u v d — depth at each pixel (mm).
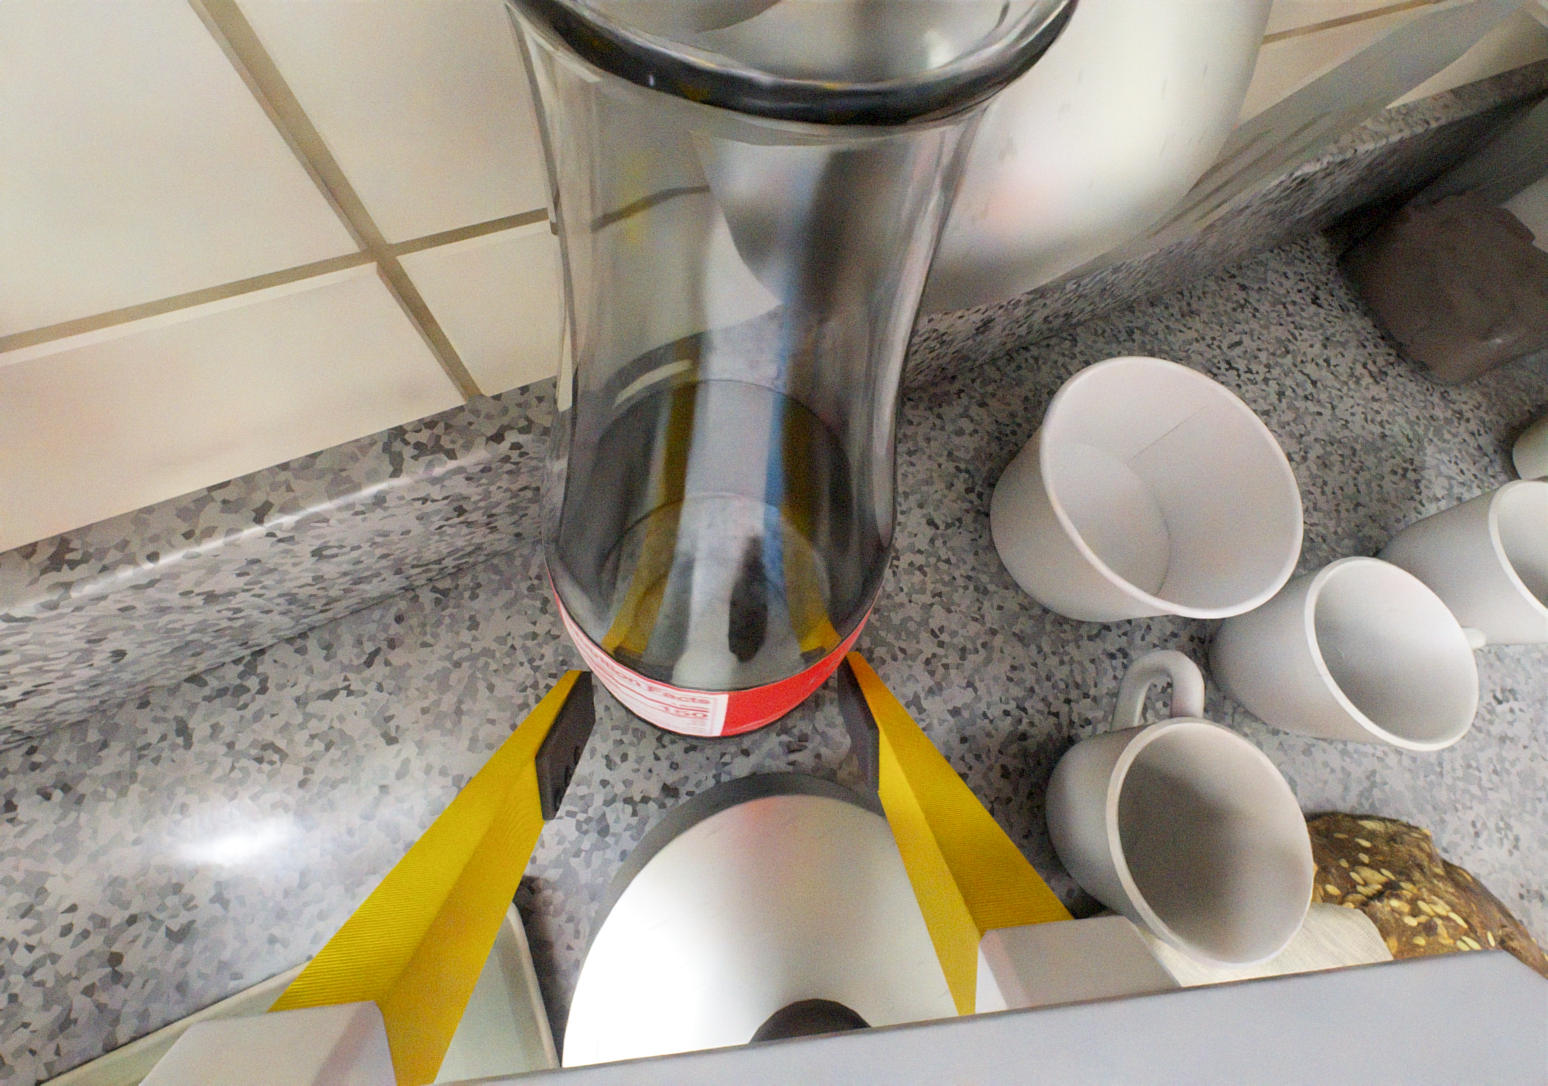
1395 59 117
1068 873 207
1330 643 233
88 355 102
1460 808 238
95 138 78
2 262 85
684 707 86
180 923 167
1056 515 190
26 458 113
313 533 149
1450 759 244
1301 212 295
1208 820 194
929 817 79
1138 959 56
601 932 125
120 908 166
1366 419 301
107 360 104
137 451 123
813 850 134
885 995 123
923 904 82
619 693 97
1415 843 210
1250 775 178
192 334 107
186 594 147
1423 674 205
